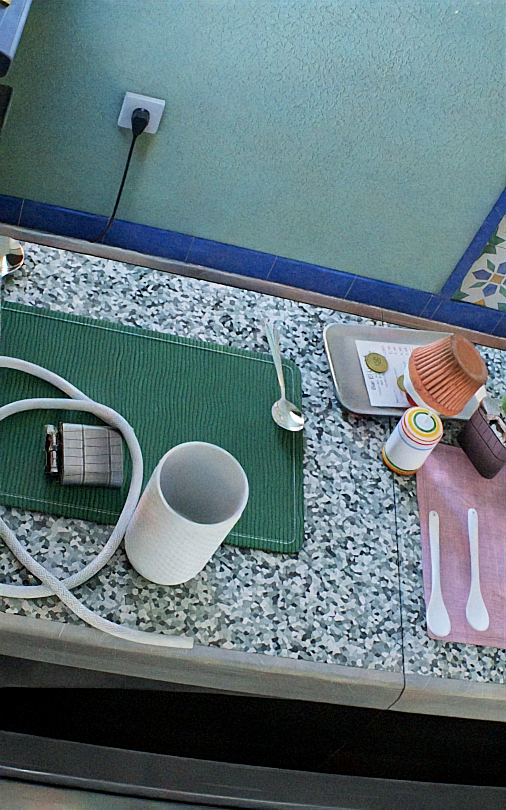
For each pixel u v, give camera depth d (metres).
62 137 2.315
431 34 2.084
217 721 1.219
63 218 2.495
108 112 2.261
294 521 0.960
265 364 1.055
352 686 0.893
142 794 1.016
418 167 2.364
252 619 0.895
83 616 0.842
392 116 2.254
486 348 1.168
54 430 0.913
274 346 1.069
